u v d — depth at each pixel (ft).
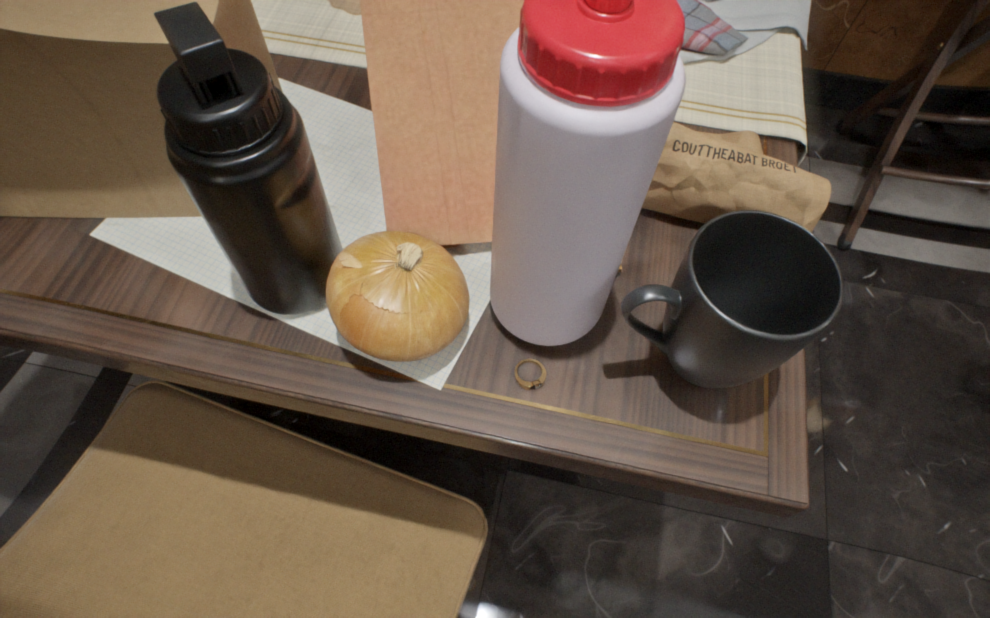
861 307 4.447
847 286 4.533
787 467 1.281
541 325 1.278
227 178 1.009
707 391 1.360
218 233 1.151
